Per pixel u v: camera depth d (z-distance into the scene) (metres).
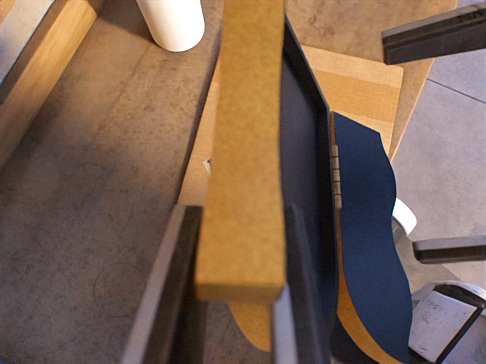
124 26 0.533
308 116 0.232
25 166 0.494
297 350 0.066
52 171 0.493
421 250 0.160
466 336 0.566
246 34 0.091
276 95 0.090
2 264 0.470
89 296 0.462
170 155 0.496
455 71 1.434
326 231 0.218
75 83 0.516
